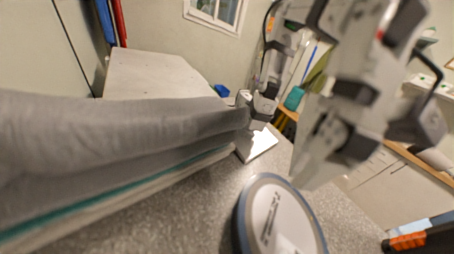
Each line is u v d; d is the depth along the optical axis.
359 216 0.238
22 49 0.208
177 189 0.169
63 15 0.375
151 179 0.142
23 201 0.067
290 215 0.156
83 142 0.075
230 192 0.193
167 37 1.208
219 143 0.179
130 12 0.928
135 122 0.098
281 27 0.188
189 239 0.133
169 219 0.140
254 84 2.755
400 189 1.033
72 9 0.449
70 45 0.369
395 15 0.063
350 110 0.080
